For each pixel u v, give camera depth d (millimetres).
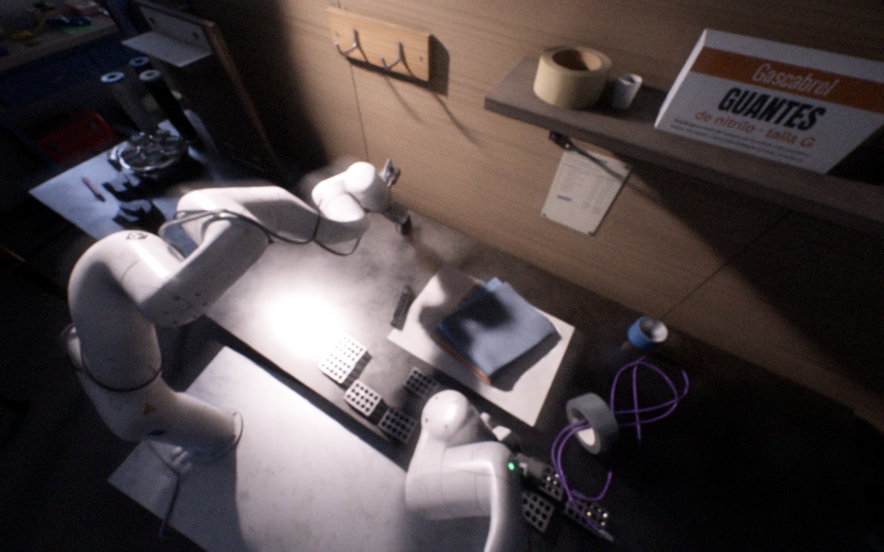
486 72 707
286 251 1059
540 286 1003
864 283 624
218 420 772
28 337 1774
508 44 647
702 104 461
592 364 868
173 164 1208
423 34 702
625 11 527
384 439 836
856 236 580
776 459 751
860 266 608
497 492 351
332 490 773
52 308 1874
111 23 2020
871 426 839
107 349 483
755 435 779
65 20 1950
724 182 463
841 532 678
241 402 879
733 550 659
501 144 812
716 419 797
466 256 1062
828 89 396
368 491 774
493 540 319
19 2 1970
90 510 1360
